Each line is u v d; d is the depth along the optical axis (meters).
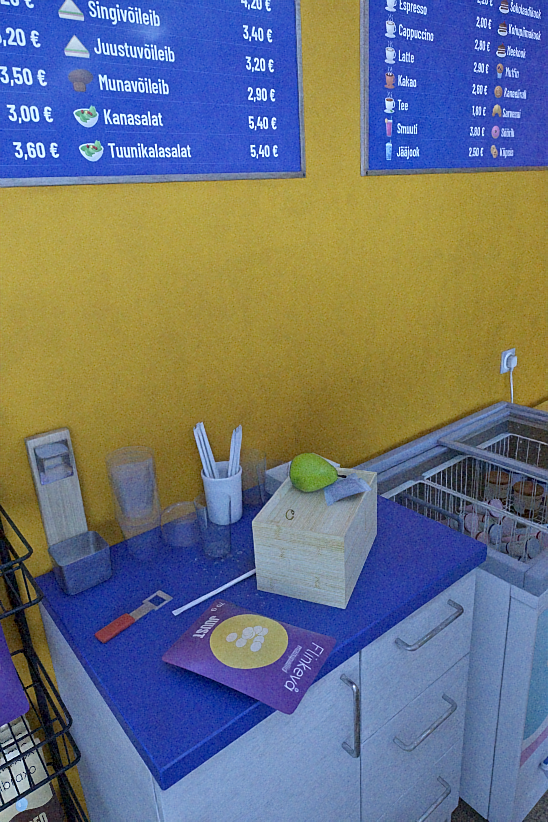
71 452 1.112
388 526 1.258
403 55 1.437
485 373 2.060
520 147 1.846
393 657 1.082
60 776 1.206
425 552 1.160
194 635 0.922
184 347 1.254
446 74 1.551
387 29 1.385
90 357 1.126
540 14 1.748
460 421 1.949
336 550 0.977
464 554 1.146
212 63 1.128
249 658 0.854
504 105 1.742
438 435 1.851
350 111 1.390
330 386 1.572
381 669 1.065
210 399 1.330
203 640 0.901
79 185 1.038
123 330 1.156
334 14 1.296
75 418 1.136
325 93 1.331
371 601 1.029
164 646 0.953
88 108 1.004
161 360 1.226
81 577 1.090
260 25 1.173
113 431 1.195
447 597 1.160
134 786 0.887
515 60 1.724
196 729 0.798
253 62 1.183
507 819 1.389
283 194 1.324
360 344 1.608
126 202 1.099
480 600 1.280
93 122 1.015
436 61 1.515
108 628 0.989
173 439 1.292
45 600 1.095
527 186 1.948
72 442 1.144
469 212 1.780
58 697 0.924
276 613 1.014
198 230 1.209
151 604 1.052
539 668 1.257
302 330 1.459
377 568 1.119
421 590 1.052
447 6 1.493
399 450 1.757
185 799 0.813
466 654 1.283
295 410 1.510
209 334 1.287
